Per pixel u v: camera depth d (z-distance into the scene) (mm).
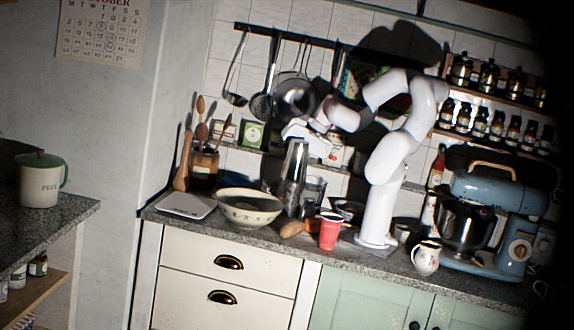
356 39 2769
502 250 2632
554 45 2587
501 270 2616
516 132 2692
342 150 2901
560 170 2767
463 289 2501
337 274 2592
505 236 2628
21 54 2535
